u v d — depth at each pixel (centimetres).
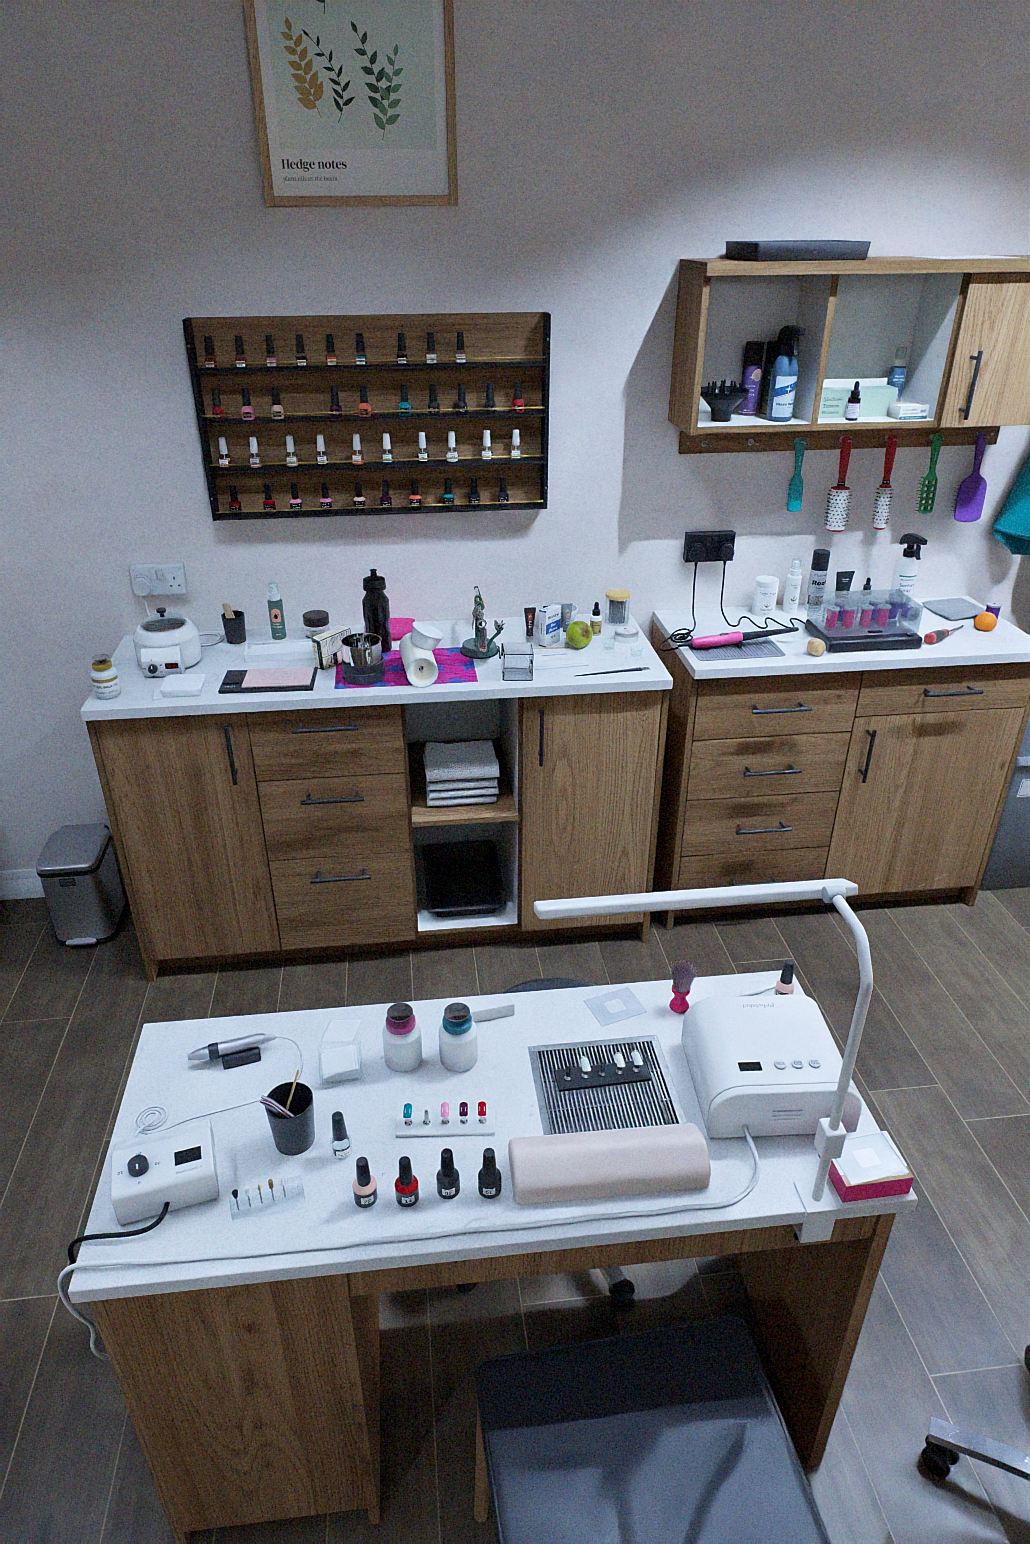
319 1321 137.8
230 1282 128.1
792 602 294.2
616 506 281.9
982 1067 256.6
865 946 116.5
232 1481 155.8
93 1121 242.7
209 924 278.9
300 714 249.9
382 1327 197.5
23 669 285.5
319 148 230.2
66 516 265.8
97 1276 127.1
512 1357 147.2
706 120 237.5
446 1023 154.0
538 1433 137.4
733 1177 139.6
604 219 245.5
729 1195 137.1
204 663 265.6
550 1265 138.7
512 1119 148.7
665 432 273.1
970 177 250.3
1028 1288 203.9
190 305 244.3
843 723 276.2
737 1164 141.5
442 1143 145.0
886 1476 173.8
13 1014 275.4
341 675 257.9
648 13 225.8
